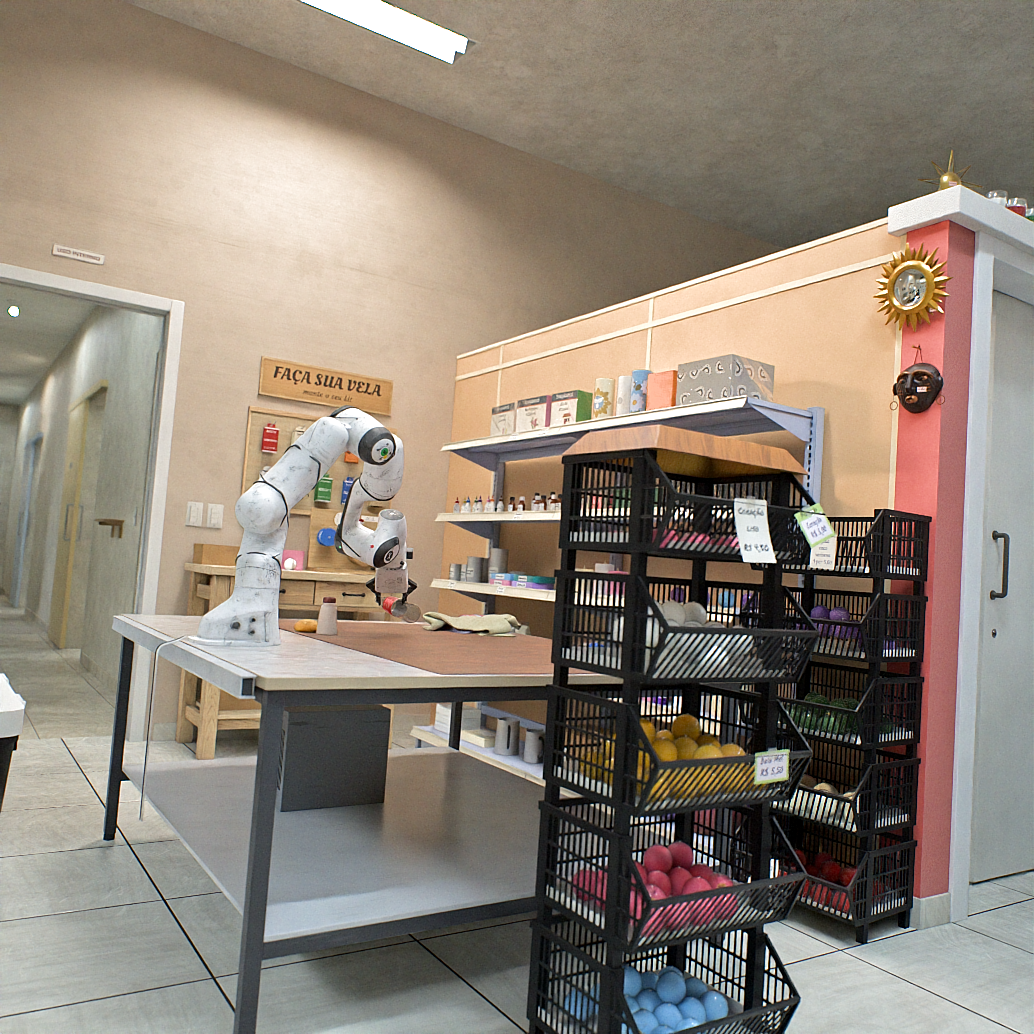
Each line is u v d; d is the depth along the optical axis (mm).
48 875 2522
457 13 4210
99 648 6232
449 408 5242
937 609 2655
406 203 5105
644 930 1613
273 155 4688
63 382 9619
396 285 5065
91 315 8218
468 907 1931
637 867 1736
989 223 2743
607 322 4097
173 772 2849
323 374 4808
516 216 5513
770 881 1697
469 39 4402
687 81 4645
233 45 4582
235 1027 1675
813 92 4664
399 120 5088
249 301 4610
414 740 4791
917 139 5068
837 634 2653
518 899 2001
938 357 2699
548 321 5635
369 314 4973
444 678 1893
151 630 2465
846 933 2513
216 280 4521
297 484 2276
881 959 2351
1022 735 3189
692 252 6320
